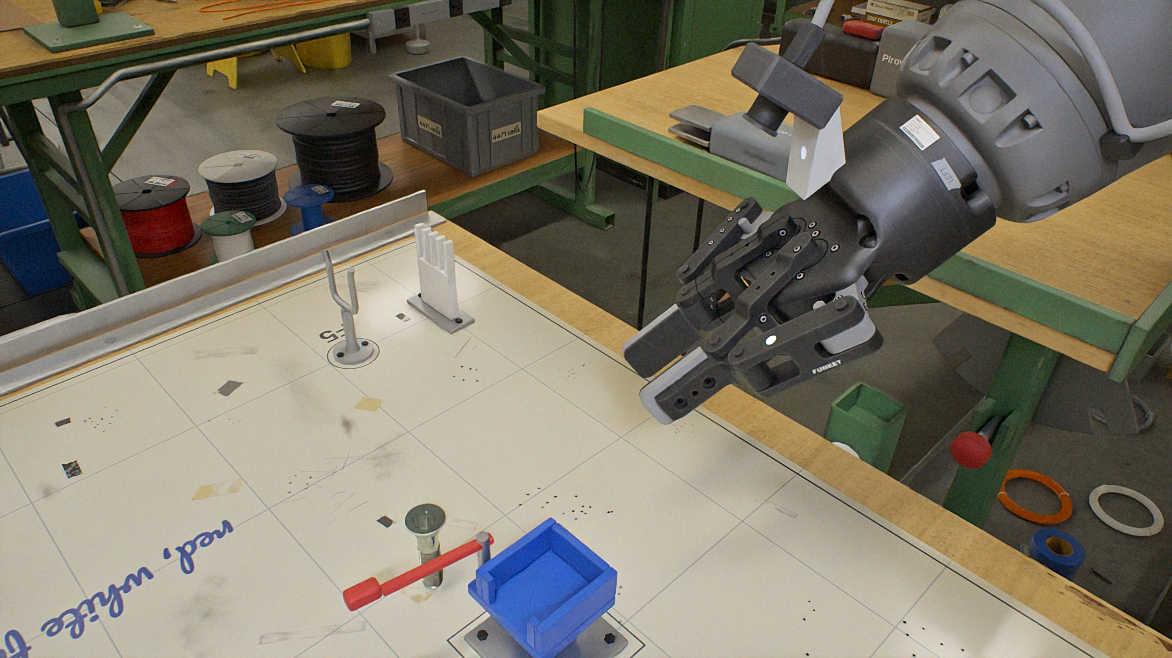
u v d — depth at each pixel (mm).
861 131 366
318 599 447
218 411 569
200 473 521
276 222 2248
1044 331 463
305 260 727
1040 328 464
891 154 351
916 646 432
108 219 1741
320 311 669
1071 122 325
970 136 345
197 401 576
